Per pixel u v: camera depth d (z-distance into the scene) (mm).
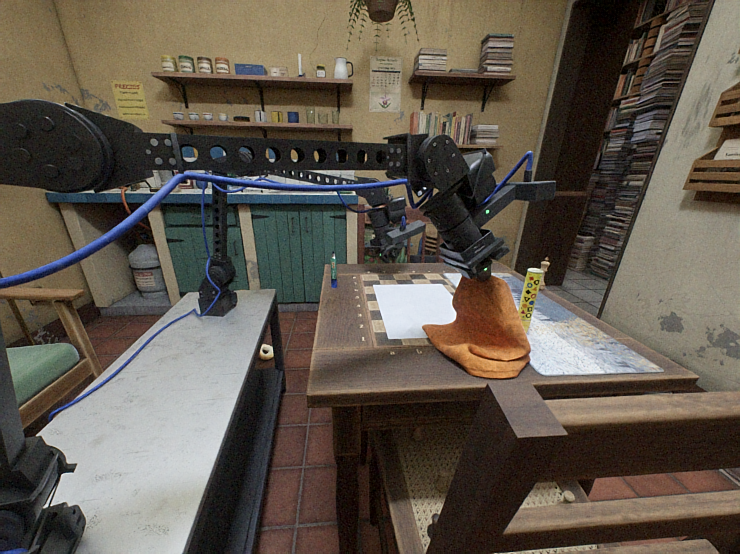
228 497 787
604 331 625
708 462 209
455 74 2051
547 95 2332
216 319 1030
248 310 1099
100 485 487
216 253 988
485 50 2081
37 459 332
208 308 997
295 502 991
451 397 462
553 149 2403
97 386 697
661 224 1521
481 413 196
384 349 551
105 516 444
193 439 573
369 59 2149
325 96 2214
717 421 181
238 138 295
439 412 533
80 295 1127
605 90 2315
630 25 2164
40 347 1106
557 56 2219
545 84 2300
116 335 1961
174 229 1997
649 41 3032
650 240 1576
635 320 1664
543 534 259
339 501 605
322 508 975
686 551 344
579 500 567
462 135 2218
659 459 201
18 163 218
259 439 1048
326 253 2145
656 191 1542
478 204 465
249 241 2070
